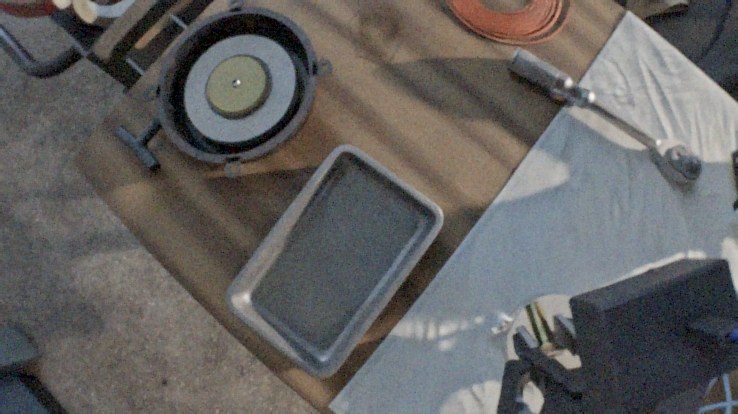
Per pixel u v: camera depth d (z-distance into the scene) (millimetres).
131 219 410
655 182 415
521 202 411
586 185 414
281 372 383
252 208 412
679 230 405
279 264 398
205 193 415
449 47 443
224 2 456
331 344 384
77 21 502
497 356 384
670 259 399
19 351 1116
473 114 429
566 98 420
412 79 436
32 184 1287
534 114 429
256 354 386
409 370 383
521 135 425
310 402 378
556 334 322
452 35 446
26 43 1394
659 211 409
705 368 133
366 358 386
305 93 432
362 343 388
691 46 875
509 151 422
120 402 1155
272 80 413
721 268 138
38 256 1240
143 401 1157
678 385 133
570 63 441
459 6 451
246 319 363
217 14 407
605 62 441
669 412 142
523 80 436
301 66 437
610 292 153
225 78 404
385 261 398
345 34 446
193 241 406
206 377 1175
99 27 499
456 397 377
